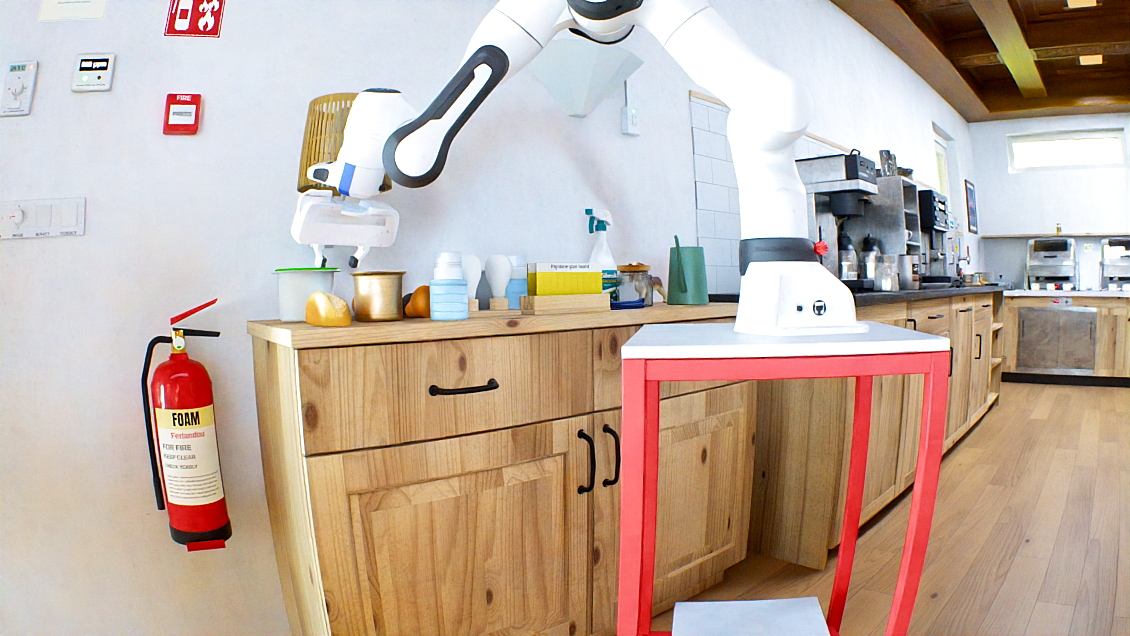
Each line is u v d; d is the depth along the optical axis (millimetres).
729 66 885
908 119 3794
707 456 1653
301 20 1390
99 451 1113
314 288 1275
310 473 1023
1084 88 3699
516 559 1283
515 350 1277
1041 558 1408
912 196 2758
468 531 1214
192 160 1253
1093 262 4027
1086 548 1329
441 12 1628
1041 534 1576
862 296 1760
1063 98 3940
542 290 1405
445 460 1184
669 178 2165
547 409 1326
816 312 882
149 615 1146
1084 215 4091
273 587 1357
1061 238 4348
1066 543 1430
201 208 1273
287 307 1269
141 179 1178
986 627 1163
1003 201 4920
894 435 2081
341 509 1056
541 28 963
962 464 2593
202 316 1280
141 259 1187
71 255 1078
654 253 2118
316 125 1224
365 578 1084
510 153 1773
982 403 3185
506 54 950
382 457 1106
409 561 1135
